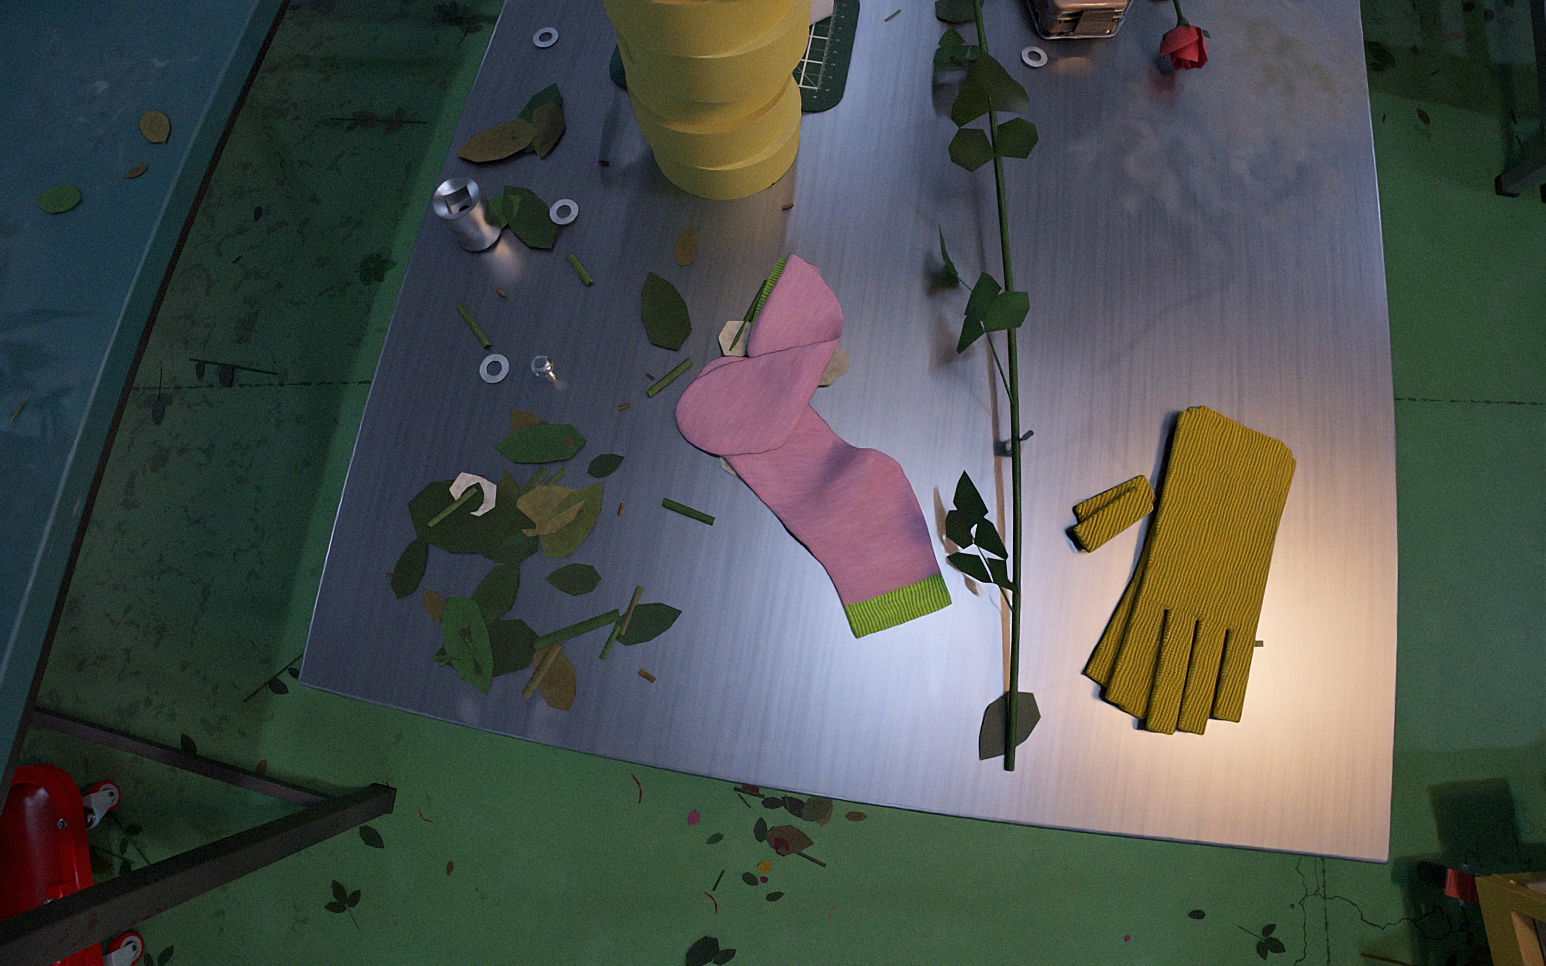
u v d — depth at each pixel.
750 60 0.360
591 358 0.474
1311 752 0.413
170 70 0.564
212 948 1.124
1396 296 1.325
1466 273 1.333
